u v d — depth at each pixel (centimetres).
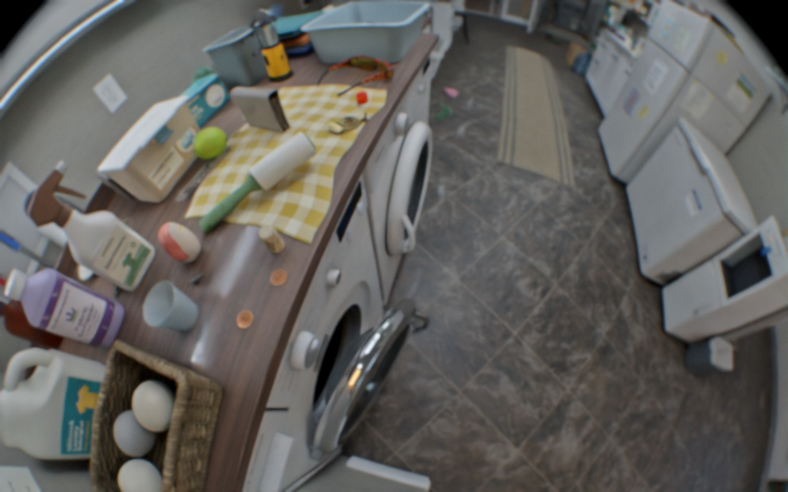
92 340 31.3
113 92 34.4
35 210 15.2
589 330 132.2
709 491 90.5
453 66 213.4
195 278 37.6
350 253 61.6
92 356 35.6
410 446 122.1
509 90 197.4
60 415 21.5
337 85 51.2
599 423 118.1
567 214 153.5
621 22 133.2
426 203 158.0
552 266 143.5
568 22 287.0
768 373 103.4
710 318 90.2
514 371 129.0
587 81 213.5
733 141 58.7
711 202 70.1
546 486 111.8
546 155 168.9
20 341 30.6
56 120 22.2
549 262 144.3
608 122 156.3
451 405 126.4
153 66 40.9
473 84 200.5
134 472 24.1
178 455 24.0
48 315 21.5
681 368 120.7
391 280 132.8
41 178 26.3
